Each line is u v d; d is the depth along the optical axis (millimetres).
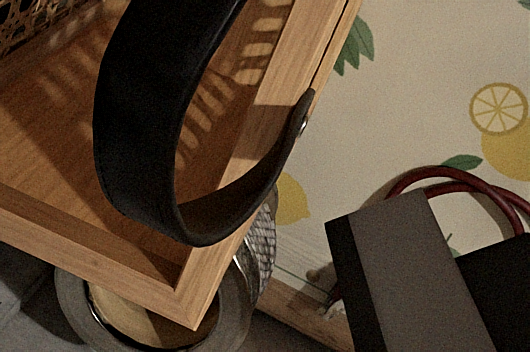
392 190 498
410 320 53
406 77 477
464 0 455
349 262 59
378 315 54
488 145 482
